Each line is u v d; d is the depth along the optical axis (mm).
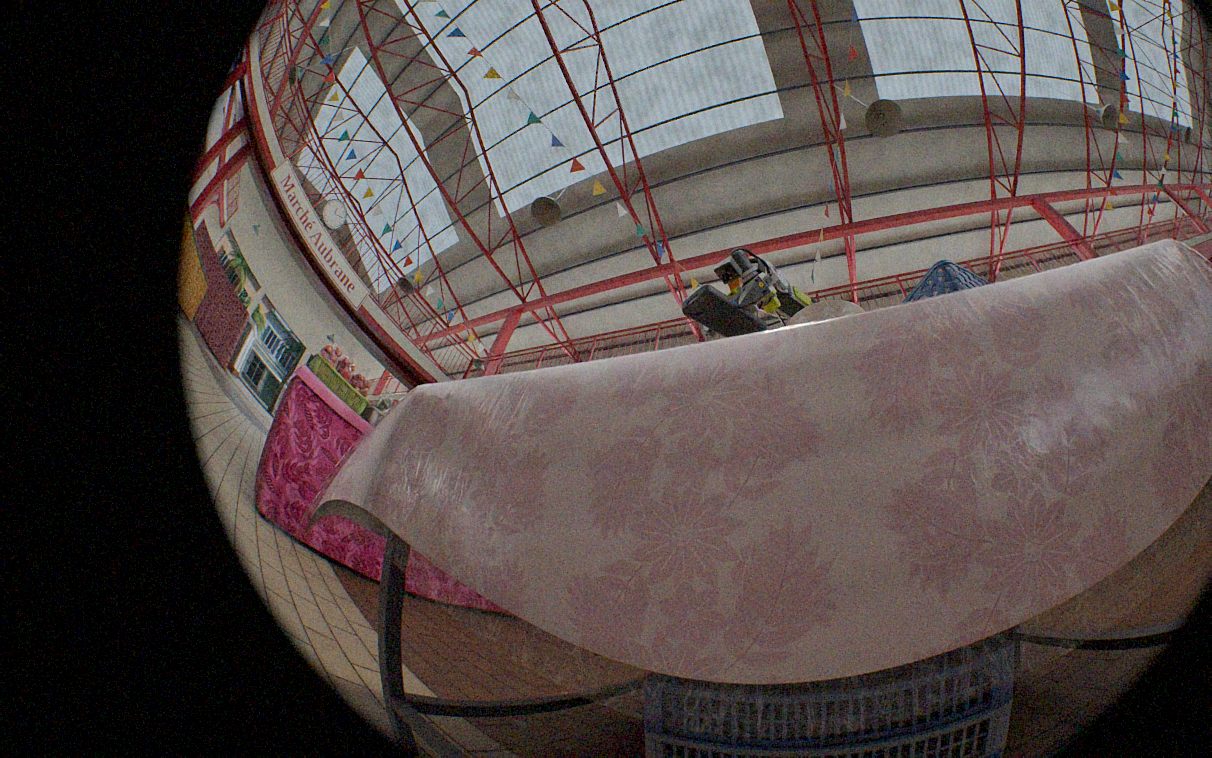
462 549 220
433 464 316
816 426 252
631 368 351
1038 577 110
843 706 320
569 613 176
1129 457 120
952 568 144
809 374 287
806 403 269
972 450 195
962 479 184
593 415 318
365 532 750
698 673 135
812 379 283
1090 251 4695
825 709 232
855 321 313
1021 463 172
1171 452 90
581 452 289
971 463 189
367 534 754
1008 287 280
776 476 232
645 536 220
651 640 157
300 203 2809
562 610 178
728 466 248
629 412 311
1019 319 252
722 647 148
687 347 351
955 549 153
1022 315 253
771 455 245
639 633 162
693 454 263
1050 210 5867
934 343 269
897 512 186
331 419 812
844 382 272
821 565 176
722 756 187
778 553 190
